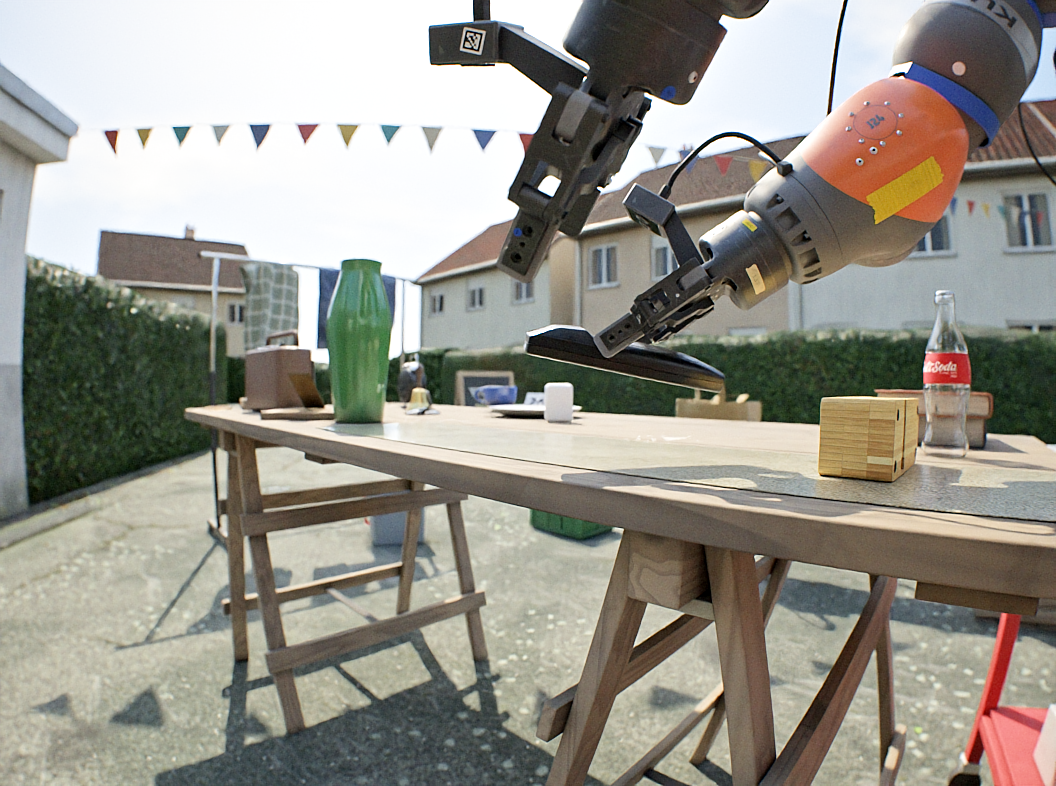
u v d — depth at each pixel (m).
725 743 1.049
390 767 0.985
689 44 0.207
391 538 2.630
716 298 0.461
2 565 1.743
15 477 2.518
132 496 3.328
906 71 0.370
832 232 0.366
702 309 0.423
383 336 0.916
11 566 1.754
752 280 0.401
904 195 0.337
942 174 0.324
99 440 3.662
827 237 0.369
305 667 1.378
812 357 5.812
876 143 0.333
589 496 0.368
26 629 1.280
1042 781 0.490
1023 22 0.289
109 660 1.230
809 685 1.248
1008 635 0.698
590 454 0.521
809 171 0.365
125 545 2.266
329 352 0.906
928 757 0.861
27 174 2.436
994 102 0.330
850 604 1.746
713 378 0.457
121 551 2.172
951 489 0.302
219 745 0.974
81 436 3.382
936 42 0.336
